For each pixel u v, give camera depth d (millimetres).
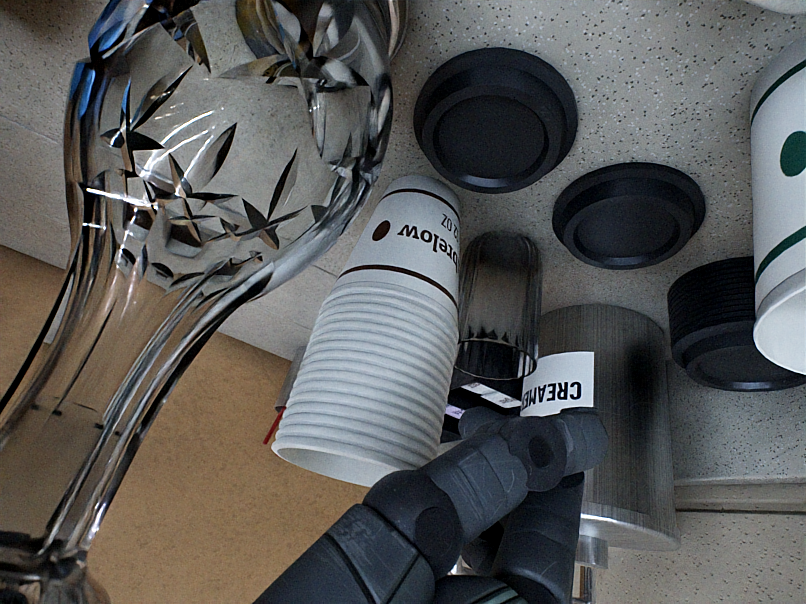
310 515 682
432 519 114
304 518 677
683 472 408
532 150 272
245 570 618
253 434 683
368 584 101
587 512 326
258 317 610
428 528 113
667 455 362
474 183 300
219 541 616
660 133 261
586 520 326
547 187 313
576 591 469
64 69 319
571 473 147
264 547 639
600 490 333
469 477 125
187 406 654
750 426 377
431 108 260
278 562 640
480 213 350
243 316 618
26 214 510
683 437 422
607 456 344
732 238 315
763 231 182
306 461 284
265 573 628
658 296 387
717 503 393
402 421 234
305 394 242
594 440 147
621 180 284
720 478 381
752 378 345
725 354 326
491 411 205
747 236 310
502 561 128
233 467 655
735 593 355
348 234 410
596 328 401
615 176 285
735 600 354
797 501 347
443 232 305
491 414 201
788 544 340
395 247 285
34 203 485
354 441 220
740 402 392
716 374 352
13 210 508
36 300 611
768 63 218
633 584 424
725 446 387
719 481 385
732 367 338
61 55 309
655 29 217
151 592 563
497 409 599
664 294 383
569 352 399
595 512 325
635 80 239
